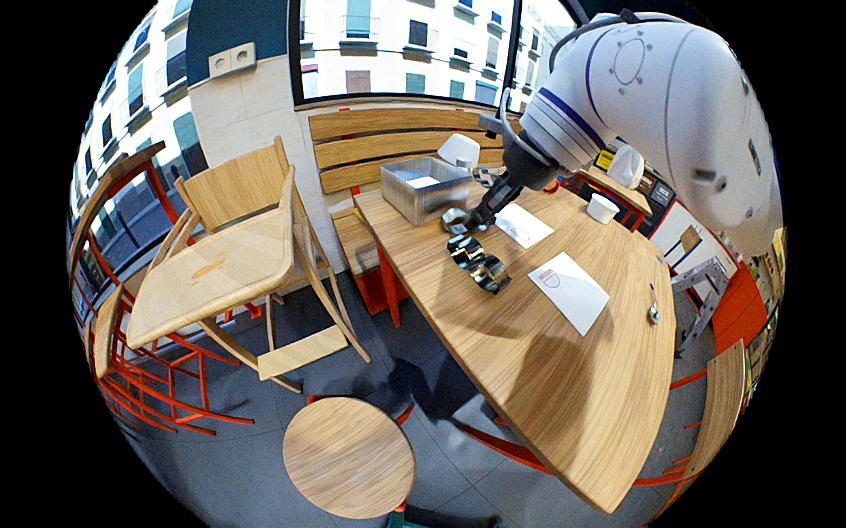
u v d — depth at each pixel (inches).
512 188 8.15
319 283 16.74
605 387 4.48
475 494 11.19
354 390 24.32
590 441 2.88
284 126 19.41
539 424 4.05
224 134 14.01
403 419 11.79
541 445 3.40
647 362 4.57
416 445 18.32
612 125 3.01
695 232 16.37
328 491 4.91
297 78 18.59
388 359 29.39
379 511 4.29
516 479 12.30
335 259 40.46
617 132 3.01
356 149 26.87
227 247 8.21
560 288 8.84
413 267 9.71
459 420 21.68
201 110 9.52
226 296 5.55
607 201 16.12
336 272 42.96
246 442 10.79
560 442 3.29
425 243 11.22
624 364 5.00
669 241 43.65
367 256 25.16
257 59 10.84
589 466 2.01
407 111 27.29
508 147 7.97
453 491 11.95
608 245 12.51
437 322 7.46
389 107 26.92
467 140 26.60
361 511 3.99
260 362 15.65
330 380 24.86
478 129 40.87
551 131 5.30
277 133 19.35
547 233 12.84
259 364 15.41
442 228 12.47
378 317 35.72
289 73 15.94
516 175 7.71
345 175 28.55
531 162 6.90
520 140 6.40
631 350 5.44
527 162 7.02
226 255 7.71
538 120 5.52
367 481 6.50
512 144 7.60
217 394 14.78
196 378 14.29
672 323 5.73
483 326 7.35
